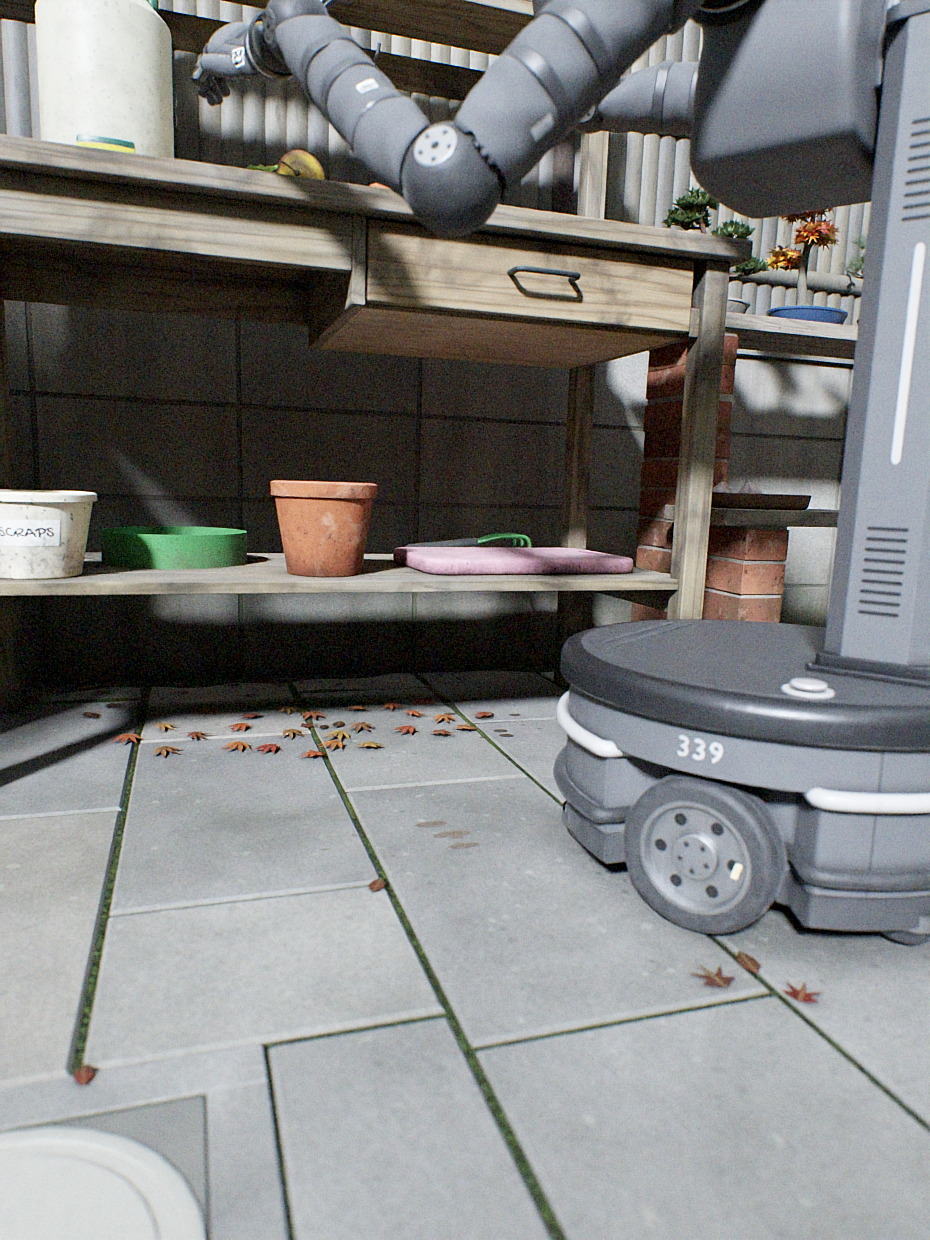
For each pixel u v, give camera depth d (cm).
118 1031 69.7
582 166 178.0
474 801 122.8
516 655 212.7
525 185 196.6
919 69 81.2
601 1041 70.4
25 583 115.0
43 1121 60.0
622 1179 56.4
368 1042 69.4
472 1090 64.4
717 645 106.0
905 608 87.2
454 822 115.0
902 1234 53.0
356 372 189.1
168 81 125.9
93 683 182.0
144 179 108.1
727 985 78.7
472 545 175.3
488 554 151.5
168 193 111.9
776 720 78.8
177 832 108.7
